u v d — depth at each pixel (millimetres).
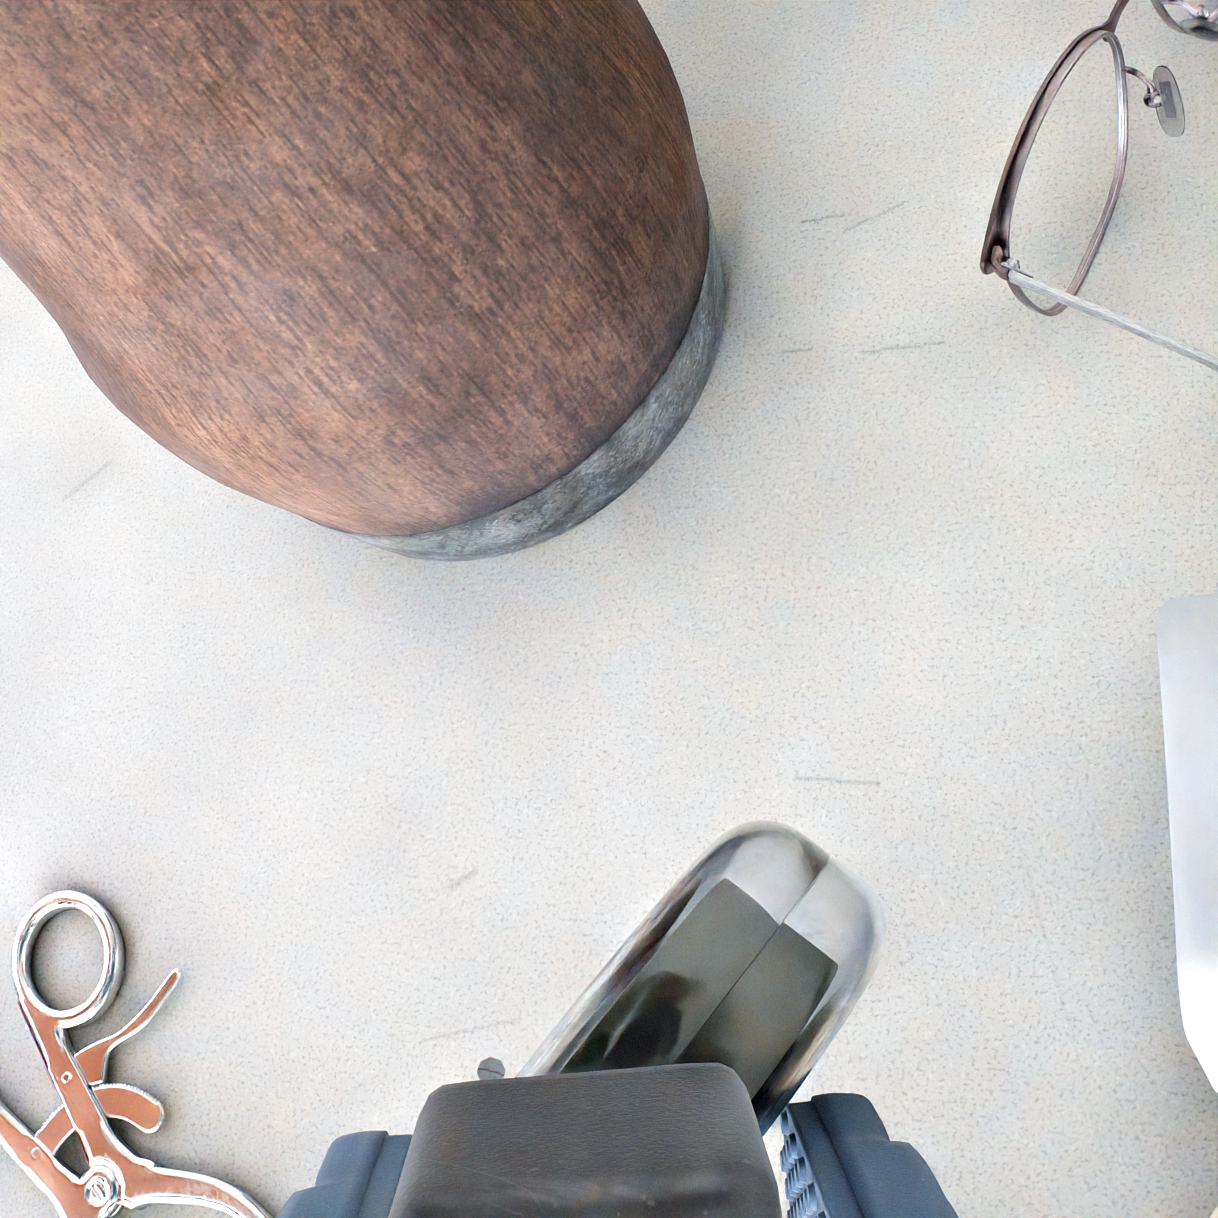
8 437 454
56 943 374
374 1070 328
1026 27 368
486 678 355
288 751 369
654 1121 119
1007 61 366
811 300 361
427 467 315
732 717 328
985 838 297
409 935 337
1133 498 312
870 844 306
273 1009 343
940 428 335
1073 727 299
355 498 322
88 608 413
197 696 386
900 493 333
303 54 243
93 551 421
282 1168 327
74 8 224
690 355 346
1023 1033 280
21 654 417
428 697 359
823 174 374
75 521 428
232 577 397
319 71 246
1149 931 278
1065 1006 279
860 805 310
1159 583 303
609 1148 114
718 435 356
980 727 306
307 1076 334
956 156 361
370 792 356
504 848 337
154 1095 347
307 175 257
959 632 316
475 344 291
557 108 280
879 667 319
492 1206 107
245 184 255
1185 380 317
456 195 272
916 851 302
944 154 362
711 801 322
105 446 435
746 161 385
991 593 316
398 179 264
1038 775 298
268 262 267
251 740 375
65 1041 358
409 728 358
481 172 273
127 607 408
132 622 405
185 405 299
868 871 304
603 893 324
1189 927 213
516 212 281
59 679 407
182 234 261
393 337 284
